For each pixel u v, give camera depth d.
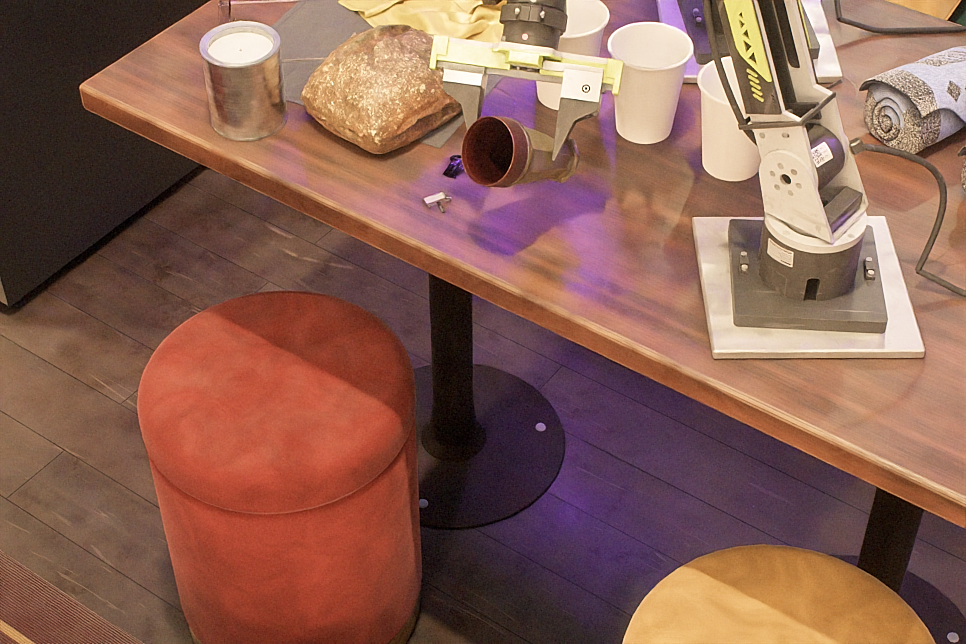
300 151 1.701
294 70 1.811
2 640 2.136
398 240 1.602
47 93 2.461
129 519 2.295
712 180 1.662
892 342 1.466
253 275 2.685
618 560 2.238
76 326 2.594
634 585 2.205
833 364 1.461
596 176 1.667
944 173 1.669
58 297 2.646
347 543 1.880
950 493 1.348
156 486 1.917
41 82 2.441
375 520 1.891
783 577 1.656
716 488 2.335
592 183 1.659
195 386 1.863
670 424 2.429
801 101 1.441
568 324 1.518
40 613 2.168
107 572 2.225
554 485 2.340
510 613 2.171
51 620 2.160
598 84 1.510
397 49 1.685
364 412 1.834
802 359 1.466
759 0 1.404
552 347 2.554
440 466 2.354
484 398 2.459
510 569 2.227
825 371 1.454
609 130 1.727
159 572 2.225
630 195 1.644
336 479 1.793
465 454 2.362
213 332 1.931
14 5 2.331
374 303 2.633
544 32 1.511
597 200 1.638
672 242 1.589
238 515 1.814
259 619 1.947
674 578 1.662
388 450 1.836
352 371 1.880
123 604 2.185
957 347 1.477
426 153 1.698
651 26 1.689
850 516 2.295
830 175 1.431
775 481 2.344
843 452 1.393
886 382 1.443
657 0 1.905
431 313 2.202
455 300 2.163
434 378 2.287
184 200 2.834
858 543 2.258
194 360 1.895
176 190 2.855
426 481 2.335
